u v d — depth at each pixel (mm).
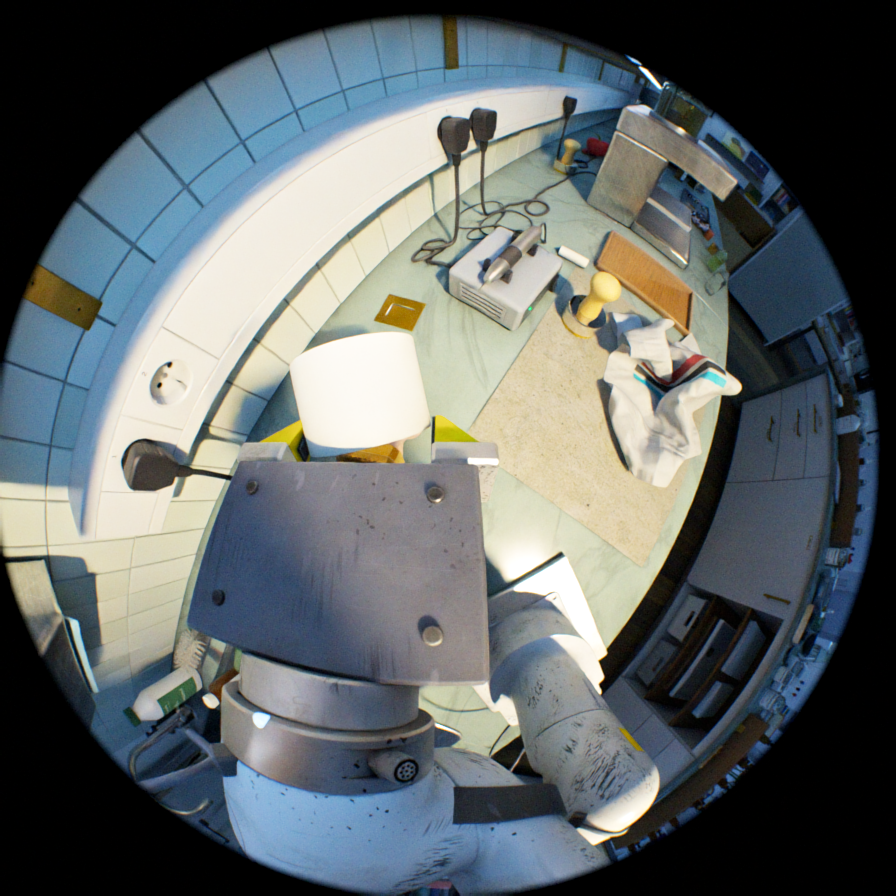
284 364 345
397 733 51
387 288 370
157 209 70
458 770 60
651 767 54
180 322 128
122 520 138
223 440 311
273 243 155
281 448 123
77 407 90
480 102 142
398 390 127
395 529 91
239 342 193
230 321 171
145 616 239
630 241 345
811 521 349
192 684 289
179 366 160
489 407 342
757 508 738
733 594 660
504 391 343
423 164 200
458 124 149
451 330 357
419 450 345
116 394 101
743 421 1043
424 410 144
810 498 388
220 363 187
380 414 122
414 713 66
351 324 367
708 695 468
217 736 356
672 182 389
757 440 875
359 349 115
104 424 98
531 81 127
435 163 209
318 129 109
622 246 355
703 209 371
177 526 283
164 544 265
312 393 119
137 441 136
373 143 137
